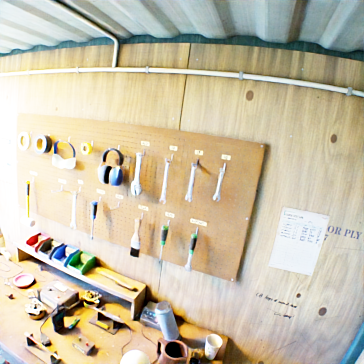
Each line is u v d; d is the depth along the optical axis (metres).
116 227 1.299
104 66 1.165
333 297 0.976
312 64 0.844
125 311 1.296
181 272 1.231
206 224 1.110
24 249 1.442
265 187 1.004
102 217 1.321
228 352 1.228
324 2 0.553
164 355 0.880
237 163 1.008
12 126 1.499
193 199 1.109
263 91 0.933
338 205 0.908
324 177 0.911
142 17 0.840
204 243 1.132
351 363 0.953
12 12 0.797
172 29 0.953
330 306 0.987
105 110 1.210
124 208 1.256
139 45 1.078
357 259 0.912
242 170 1.006
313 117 0.884
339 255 0.939
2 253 1.534
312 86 0.849
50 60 1.283
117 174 1.139
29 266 1.520
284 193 0.980
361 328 0.936
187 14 0.809
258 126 0.967
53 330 1.066
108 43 1.145
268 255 1.053
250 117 0.972
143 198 1.203
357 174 0.860
